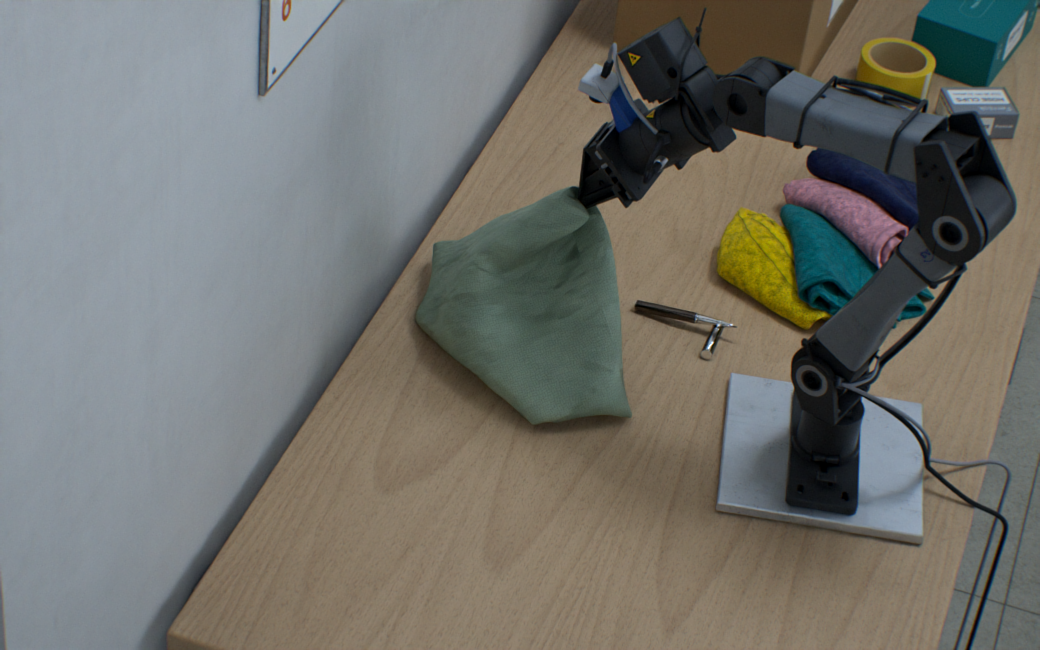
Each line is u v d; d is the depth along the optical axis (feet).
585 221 7.878
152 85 5.883
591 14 10.210
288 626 7.103
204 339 6.827
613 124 7.748
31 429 5.743
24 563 5.945
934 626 7.391
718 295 8.669
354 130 7.719
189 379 6.797
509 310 8.027
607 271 7.990
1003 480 11.996
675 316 8.470
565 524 7.592
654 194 9.153
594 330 7.950
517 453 7.846
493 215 8.929
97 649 6.674
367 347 8.213
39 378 5.702
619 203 9.079
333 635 7.092
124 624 6.844
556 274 8.073
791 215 8.816
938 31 9.983
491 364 7.963
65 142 5.457
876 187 8.920
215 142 6.450
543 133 9.418
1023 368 12.765
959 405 8.295
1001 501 8.180
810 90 7.249
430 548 7.438
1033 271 9.001
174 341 6.579
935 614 7.435
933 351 8.531
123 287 6.079
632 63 7.493
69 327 5.797
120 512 6.540
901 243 7.222
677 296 8.638
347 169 7.766
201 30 6.108
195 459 7.058
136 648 7.015
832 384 7.604
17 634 6.035
